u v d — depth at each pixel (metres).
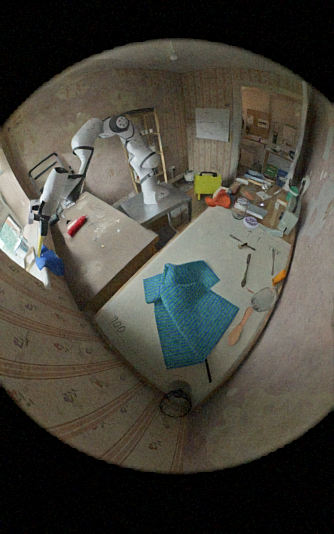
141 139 0.569
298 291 0.337
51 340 0.205
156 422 0.172
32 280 0.295
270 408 0.090
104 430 0.067
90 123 0.307
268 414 0.078
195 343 0.402
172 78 0.787
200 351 0.383
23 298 0.198
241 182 0.935
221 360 0.369
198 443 0.087
